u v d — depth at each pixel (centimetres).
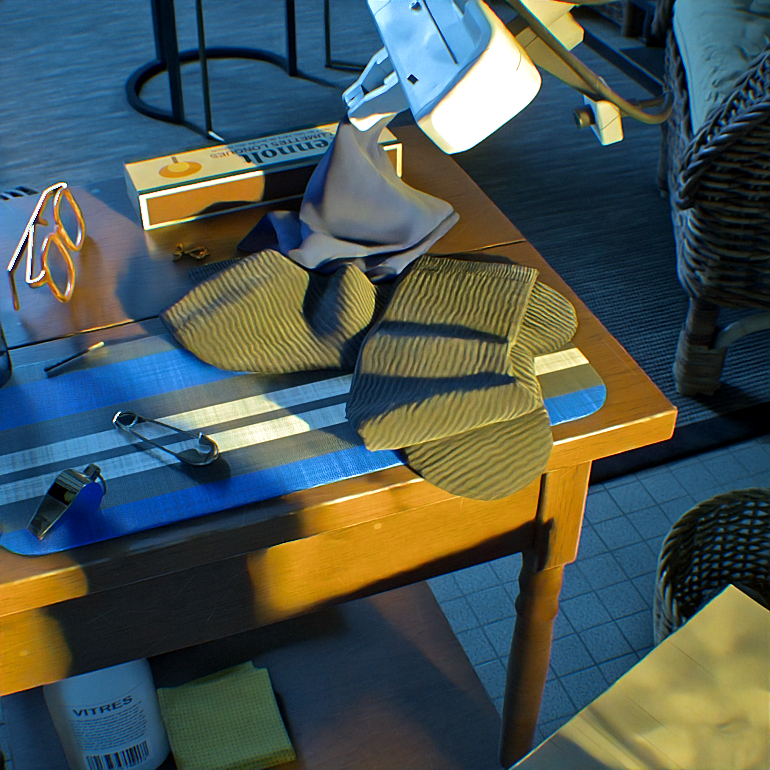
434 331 72.7
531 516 76.1
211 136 224.5
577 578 136.9
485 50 65.2
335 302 74.0
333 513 63.2
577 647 128.8
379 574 74.1
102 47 266.1
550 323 74.4
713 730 57.0
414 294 76.3
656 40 267.3
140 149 223.2
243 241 83.0
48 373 71.1
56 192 84.3
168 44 221.0
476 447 65.2
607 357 72.7
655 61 260.0
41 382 70.4
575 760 55.8
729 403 161.8
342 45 264.5
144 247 83.0
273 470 64.2
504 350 69.4
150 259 81.8
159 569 61.0
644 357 170.2
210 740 98.3
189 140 225.9
